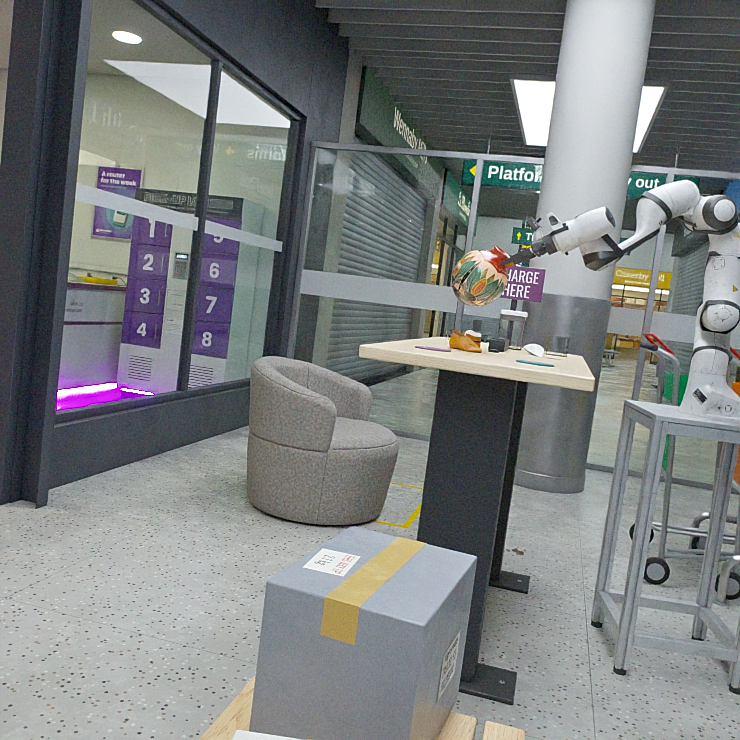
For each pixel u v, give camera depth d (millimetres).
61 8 3081
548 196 4717
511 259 2312
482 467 2094
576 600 2920
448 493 2123
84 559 2708
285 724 971
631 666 2404
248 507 3589
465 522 2114
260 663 981
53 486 3492
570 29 4649
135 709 1826
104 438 3838
